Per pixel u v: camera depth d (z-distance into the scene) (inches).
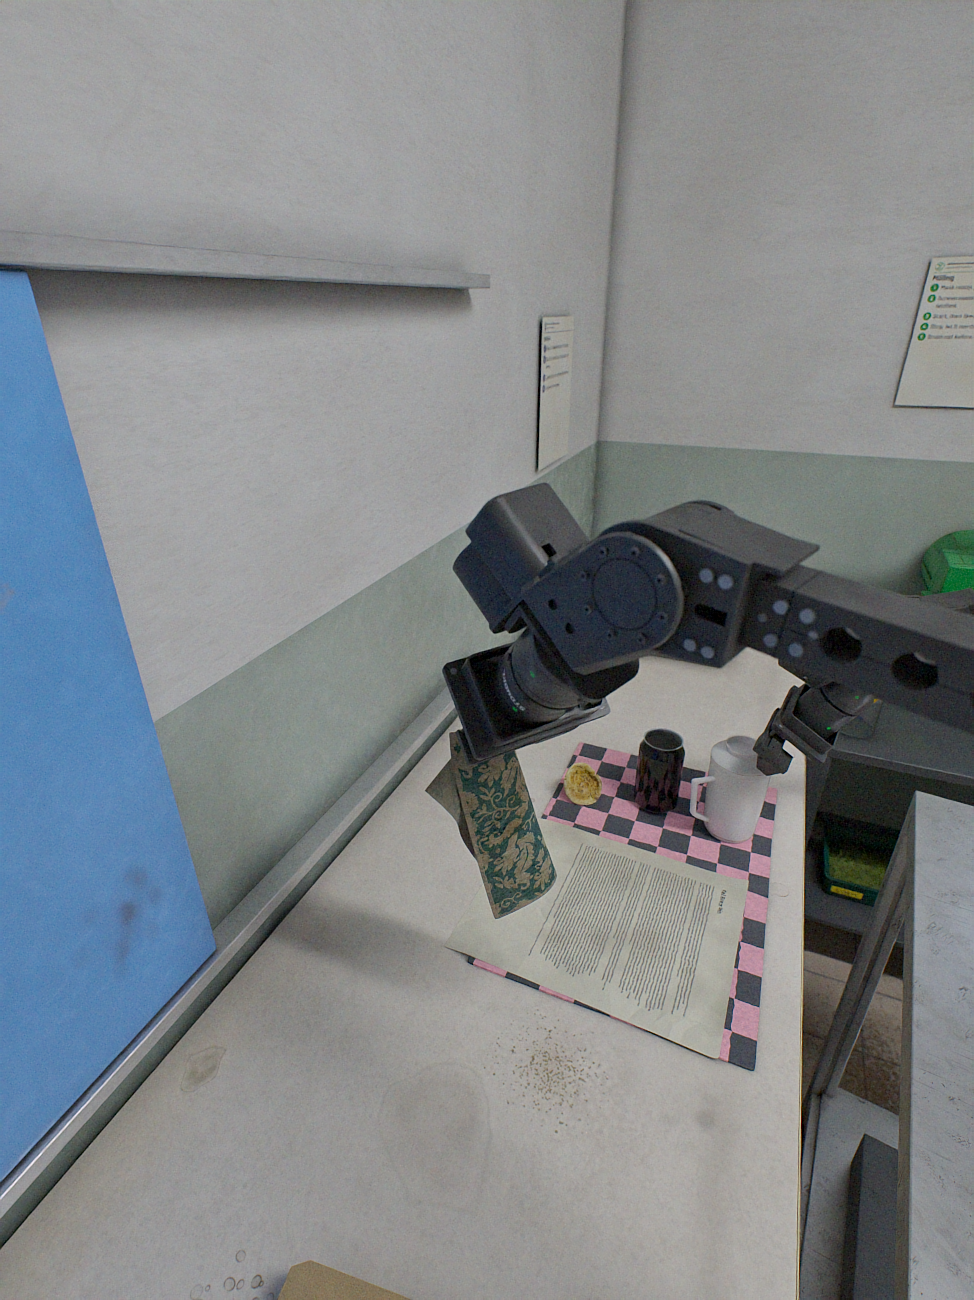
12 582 17.28
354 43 27.34
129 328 20.46
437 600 43.65
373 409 33.16
